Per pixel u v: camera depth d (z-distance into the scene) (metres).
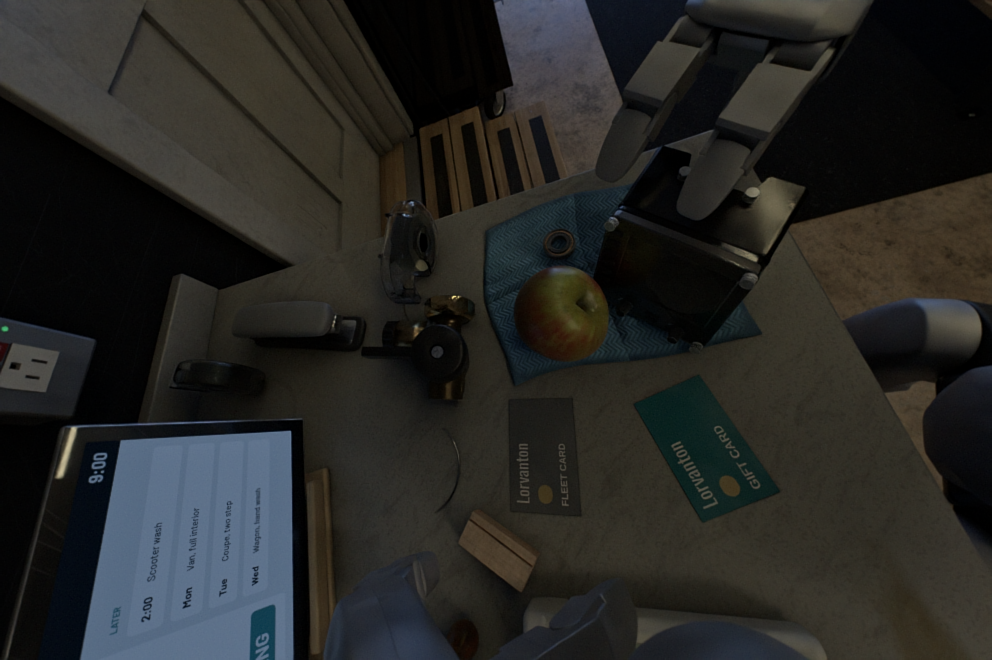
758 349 0.275
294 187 0.980
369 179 1.411
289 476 0.327
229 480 0.294
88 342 0.321
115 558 0.233
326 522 0.323
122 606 0.226
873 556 0.219
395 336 0.325
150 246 0.436
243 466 0.305
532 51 1.786
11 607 0.276
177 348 0.421
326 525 0.322
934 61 1.180
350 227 1.184
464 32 1.319
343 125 1.311
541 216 0.374
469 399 0.331
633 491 0.268
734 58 0.217
